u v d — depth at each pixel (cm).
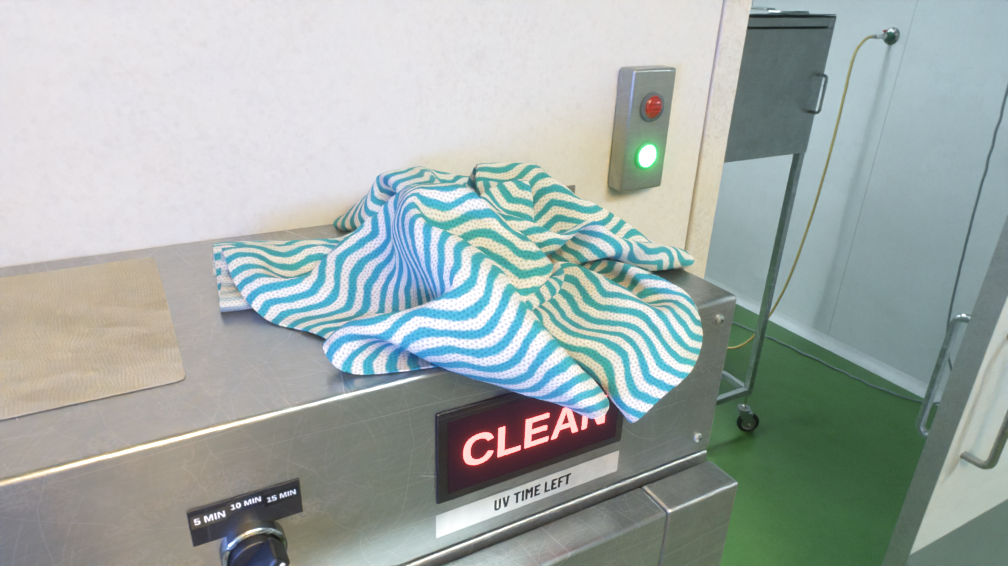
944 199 321.5
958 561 177.2
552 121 59.0
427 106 52.8
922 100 322.2
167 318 36.9
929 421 323.8
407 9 49.3
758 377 355.8
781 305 415.0
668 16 60.7
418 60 51.1
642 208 68.1
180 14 42.6
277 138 48.3
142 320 36.7
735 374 357.9
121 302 38.6
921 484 152.2
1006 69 290.5
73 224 44.1
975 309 135.6
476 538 39.1
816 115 371.6
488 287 30.1
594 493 42.9
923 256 334.8
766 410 327.9
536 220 44.8
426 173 47.9
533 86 56.7
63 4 39.6
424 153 54.2
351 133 50.7
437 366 33.2
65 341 34.3
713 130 68.2
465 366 31.0
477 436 35.5
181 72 43.8
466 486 36.6
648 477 44.9
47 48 40.0
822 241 382.2
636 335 36.4
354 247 39.3
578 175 62.6
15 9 38.7
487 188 43.8
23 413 28.7
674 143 66.9
